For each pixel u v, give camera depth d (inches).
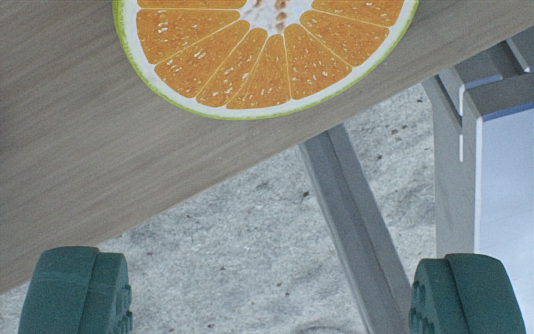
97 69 12.13
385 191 60.29
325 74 11.01
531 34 14.85
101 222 13.95
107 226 14.04
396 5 10.58
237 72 10.71
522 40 14.79
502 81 14.32
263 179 57.12
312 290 65.29
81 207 13.66
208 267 61.27
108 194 13.62
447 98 15.55
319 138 36.49
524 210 15.58
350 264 32.90
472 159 14.75
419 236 64.07
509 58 14.97
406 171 59.51
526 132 14.33
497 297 5.11
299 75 10.94
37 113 12.37
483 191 15.01
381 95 13.54
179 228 58.28
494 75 14.41
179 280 61.48
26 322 4.88
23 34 11.51
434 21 12.86
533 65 14.45
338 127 36.66
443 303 5.08
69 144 12.84
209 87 10.75
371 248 33.53
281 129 13.54
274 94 11.04
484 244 15.94
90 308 4.96
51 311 4.90
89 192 13.51
